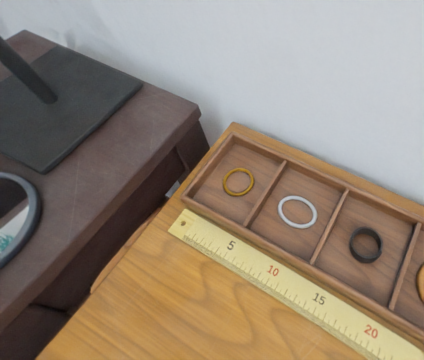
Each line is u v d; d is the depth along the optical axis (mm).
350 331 323
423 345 319
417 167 383
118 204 369
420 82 297
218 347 323
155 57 493
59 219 346
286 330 328
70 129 396
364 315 330
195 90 507
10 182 361
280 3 309
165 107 423
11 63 369
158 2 396
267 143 448
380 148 391
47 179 372
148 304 345
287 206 391
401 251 360
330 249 363
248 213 388
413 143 358
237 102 472
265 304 341
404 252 359
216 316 337
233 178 414
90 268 387
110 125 410
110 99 420
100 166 379
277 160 421
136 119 414
